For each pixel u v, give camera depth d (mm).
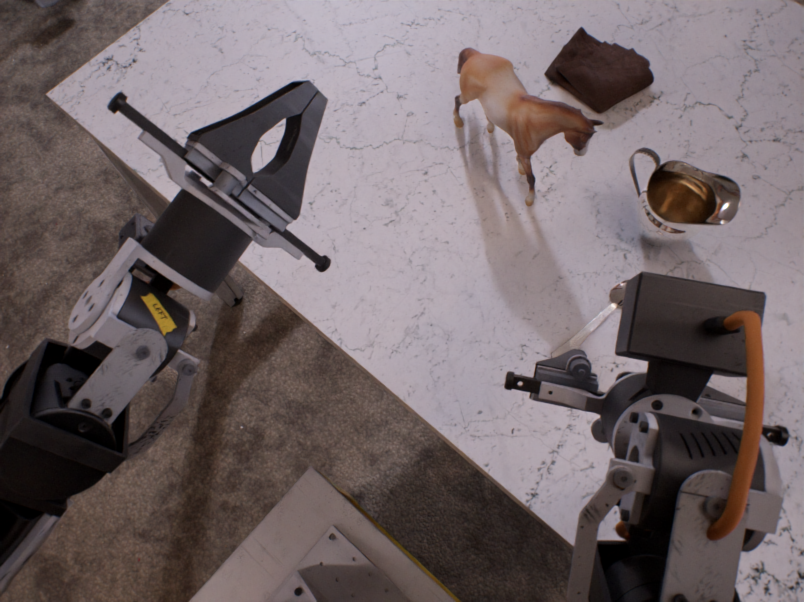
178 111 802
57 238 1609
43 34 1909
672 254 688
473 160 750
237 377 1436
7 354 1485
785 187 716
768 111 760
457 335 662
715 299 314
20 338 1500
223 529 1304
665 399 321
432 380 644
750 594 551
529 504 591
